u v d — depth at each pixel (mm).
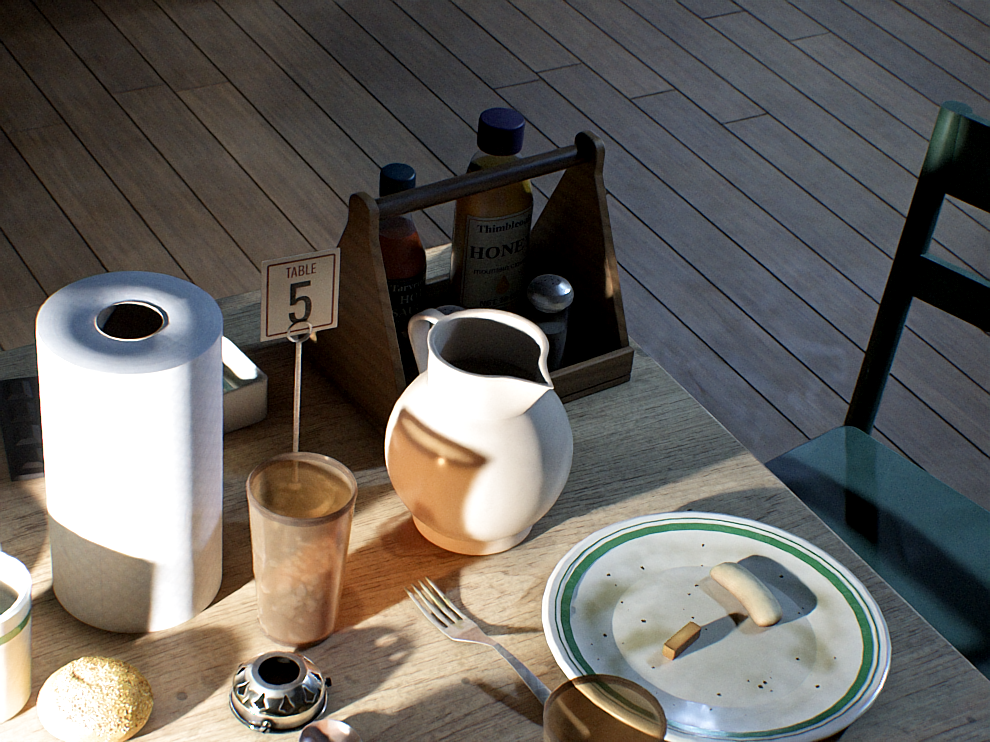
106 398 1343
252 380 1678
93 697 1366
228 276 3198
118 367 1337
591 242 1737
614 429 1707
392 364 1626
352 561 1548
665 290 3262
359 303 1642
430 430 1499
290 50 3826
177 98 3645
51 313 1381
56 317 1377
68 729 1362
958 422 3034
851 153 3672
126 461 1374
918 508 2120
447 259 1899
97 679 1377
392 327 1621
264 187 3422
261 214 3353
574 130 3662
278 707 1392
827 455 2182
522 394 1477
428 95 3725
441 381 1489
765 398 3048
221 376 1404
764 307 3244
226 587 1514
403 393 1548
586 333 1784
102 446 1368
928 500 2132
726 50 3966
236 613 1493
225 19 3908
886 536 2079
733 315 3219
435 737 1408
